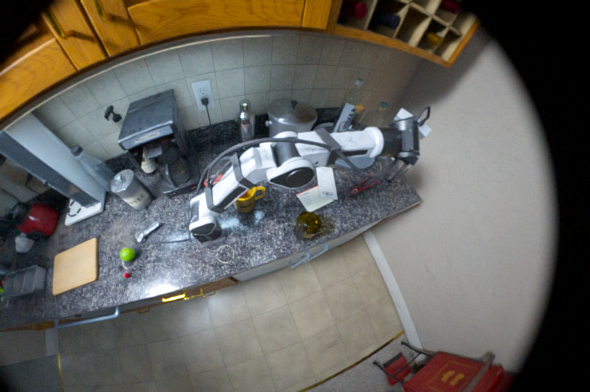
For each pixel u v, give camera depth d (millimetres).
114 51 153
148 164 592
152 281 477
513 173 337
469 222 575
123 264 495
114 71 326
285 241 538
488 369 399
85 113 381
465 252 616
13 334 637
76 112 362
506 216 396
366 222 569
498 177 400
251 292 1307
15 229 536
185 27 164
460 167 559
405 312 1113
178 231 549
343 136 249
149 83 405
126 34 141
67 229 544
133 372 984
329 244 962
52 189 525
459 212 620
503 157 360
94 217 570
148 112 374
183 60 385
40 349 800
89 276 455
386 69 558
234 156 288
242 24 183
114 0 99
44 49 100
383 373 989
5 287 371
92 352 1007
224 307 1255
